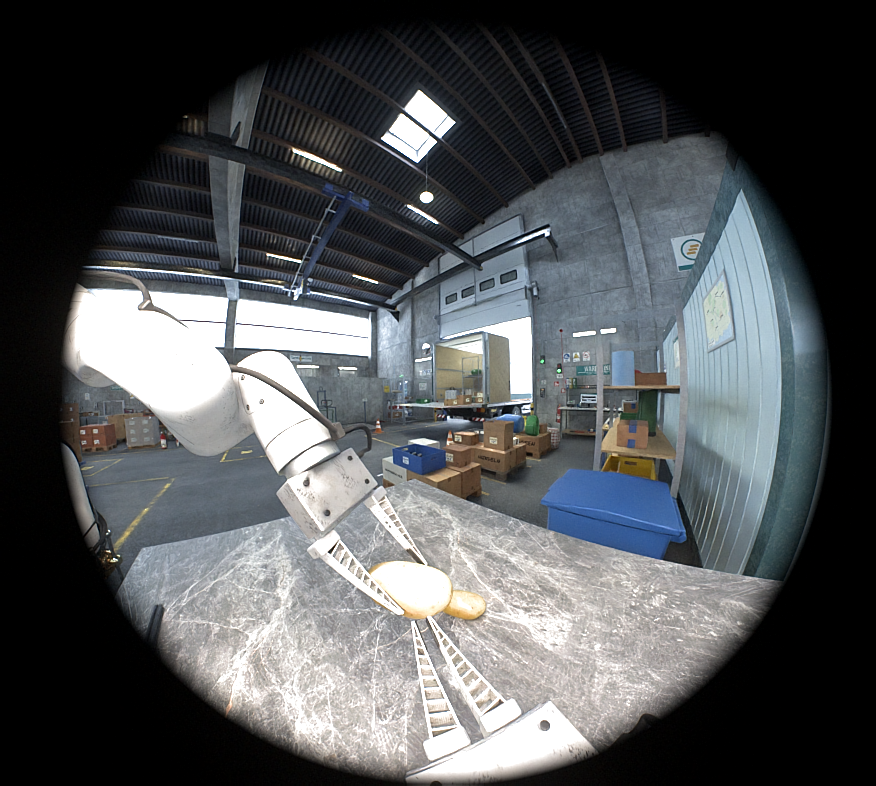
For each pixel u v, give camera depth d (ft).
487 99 11.500
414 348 39.261
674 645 0.694
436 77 9.253
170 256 17.406
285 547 1.898
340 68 7.415
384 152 15.504
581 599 1.287
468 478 8.574
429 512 2.858
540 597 1.385
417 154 17.264
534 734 0.180
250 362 0.641
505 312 25.761
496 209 25.283
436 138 14.769
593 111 10.831
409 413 37.730
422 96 11.495
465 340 26.391
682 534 1.805
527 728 0.193
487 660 0.931
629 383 3.769
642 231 14.491
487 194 22.793
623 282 16.585
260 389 0.630
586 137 13.872
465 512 2.840
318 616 1.182
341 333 45.088
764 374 1.878
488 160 18.004
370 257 31.866
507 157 17.668
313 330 40.572
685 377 2.856
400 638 1.094
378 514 0.818
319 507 0.590
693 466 5.142
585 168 16.652
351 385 32.696
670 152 10.537
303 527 0.582
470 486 8.692
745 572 1.541
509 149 16.599
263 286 31.628
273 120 9.930
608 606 1.160
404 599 0.609
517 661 0.901
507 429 11.219
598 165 15.638
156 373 0.328
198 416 0.412
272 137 11.060
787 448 1.306
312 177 11.375
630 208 14.401
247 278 22.481
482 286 28.176
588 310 19.257
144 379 0.309
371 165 17.195
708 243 3.013
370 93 10.138
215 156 6.873
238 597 1.150
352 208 21.517
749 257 1.770
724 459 3.142
